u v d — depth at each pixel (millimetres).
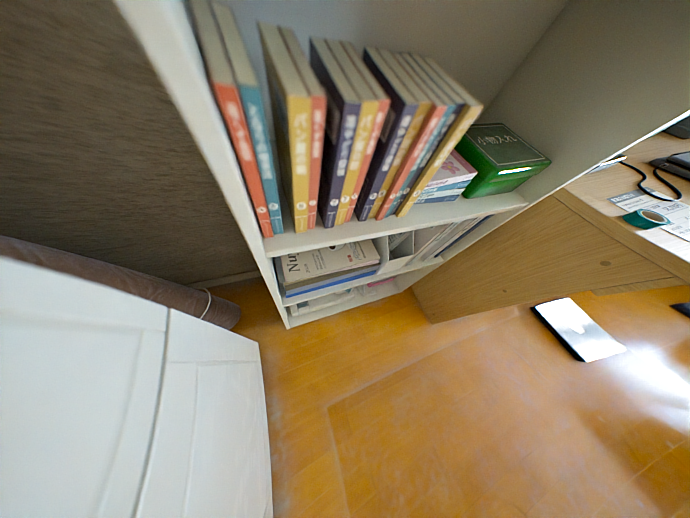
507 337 1092
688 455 1002
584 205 482
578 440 922
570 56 416
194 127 122
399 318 1009
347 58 206
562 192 504
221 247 686
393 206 334
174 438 233
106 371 174
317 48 199
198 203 508
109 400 174
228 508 338
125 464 182
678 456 990
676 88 349
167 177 434
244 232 214
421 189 312
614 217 463
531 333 1138
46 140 356
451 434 814
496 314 1153
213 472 302
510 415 901
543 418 929
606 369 1123
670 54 352
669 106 353
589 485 857
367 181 281
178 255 653
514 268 621
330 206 270
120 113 342
